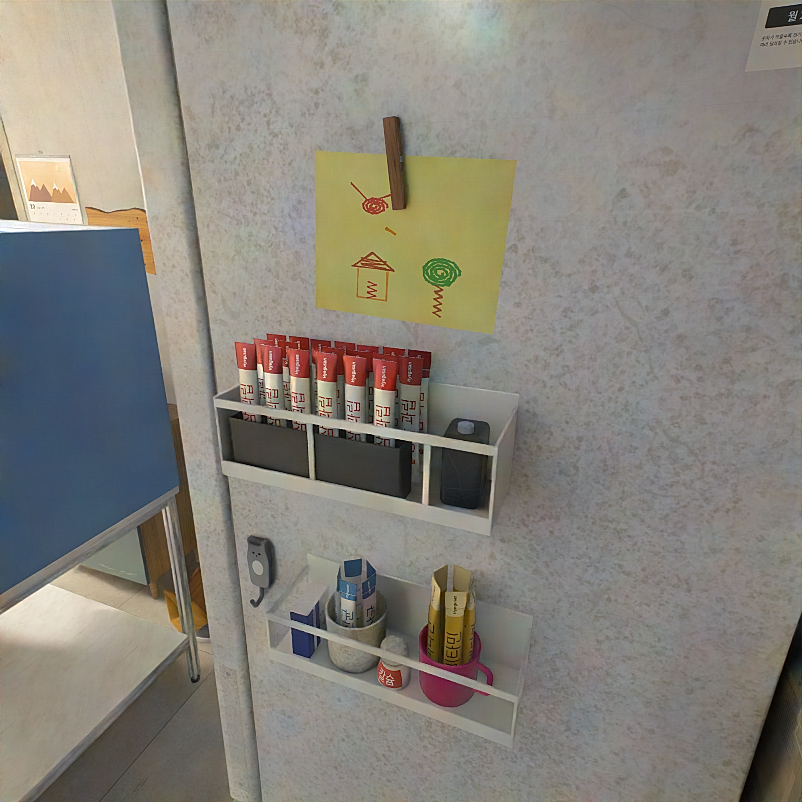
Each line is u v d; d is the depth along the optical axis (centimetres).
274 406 48.8
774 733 53.9
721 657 49.0
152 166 53.7
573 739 58.4
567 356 44.9
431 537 56.5
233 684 78.3
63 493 133.4
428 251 46.2
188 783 164.2
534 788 63.0
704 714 51.5
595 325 43.3
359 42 42.8
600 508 48.4
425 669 50.7
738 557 45.4
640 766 56.3
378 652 52.3
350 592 54.5
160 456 160.5
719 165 37.0
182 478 234.6
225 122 49.3
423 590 58.9
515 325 45.6
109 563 229.7
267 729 78.9
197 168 51.9
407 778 70.9
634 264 40.8
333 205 48.0
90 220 217.3
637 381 43.5
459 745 65.3
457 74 40.9
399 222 46.3
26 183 227.7
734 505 44.1
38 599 204.6
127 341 143.6
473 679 53.1
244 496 64.8
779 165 35.9
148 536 221.1
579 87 38.4
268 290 53.6
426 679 53.2
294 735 77.0
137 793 161.8
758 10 33.9
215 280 55.6
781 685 53.6
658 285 40.7
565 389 45.9
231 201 51.8
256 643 73.3
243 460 51.0
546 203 41.6
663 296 40.8
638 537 48.0
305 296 52.3
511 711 53.0
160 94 50.8
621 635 52.0
